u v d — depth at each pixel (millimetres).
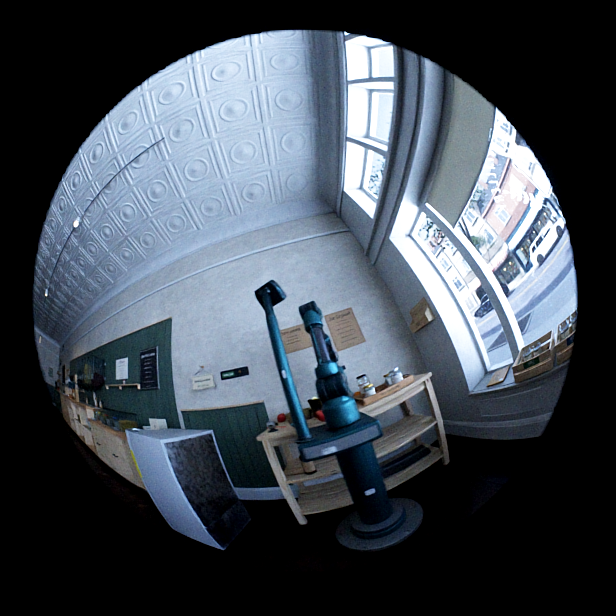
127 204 1131
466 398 743
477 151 327
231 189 1764
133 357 1390
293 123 1210
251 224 2251
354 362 1378
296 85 738
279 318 1611
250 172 1646
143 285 1991
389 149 820
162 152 908
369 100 778
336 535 235
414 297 1302
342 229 2126
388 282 1661
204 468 539
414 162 737
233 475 882
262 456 1006
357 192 1837
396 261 1420
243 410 1211
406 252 1319
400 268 1393
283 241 2097
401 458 751
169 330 1560
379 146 994
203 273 1952
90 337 1555
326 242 2047
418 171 802
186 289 1856
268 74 536
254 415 1191
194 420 1136
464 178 561
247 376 1365
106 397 1030
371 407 805
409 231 1382
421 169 785
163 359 1397
